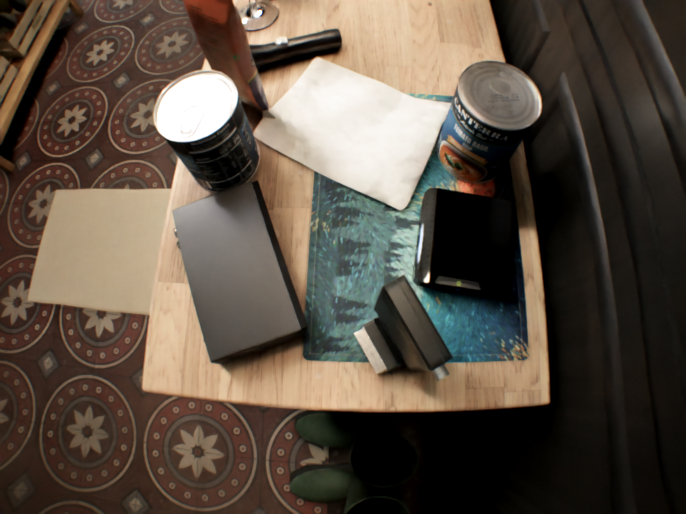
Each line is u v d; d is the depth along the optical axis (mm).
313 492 924
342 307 402
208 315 362
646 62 264
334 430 982
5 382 1088
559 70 421
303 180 454
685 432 216
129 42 1613
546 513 384
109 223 1289
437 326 395
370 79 497
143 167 1372
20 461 1005
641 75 277
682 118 232
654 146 267
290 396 373
